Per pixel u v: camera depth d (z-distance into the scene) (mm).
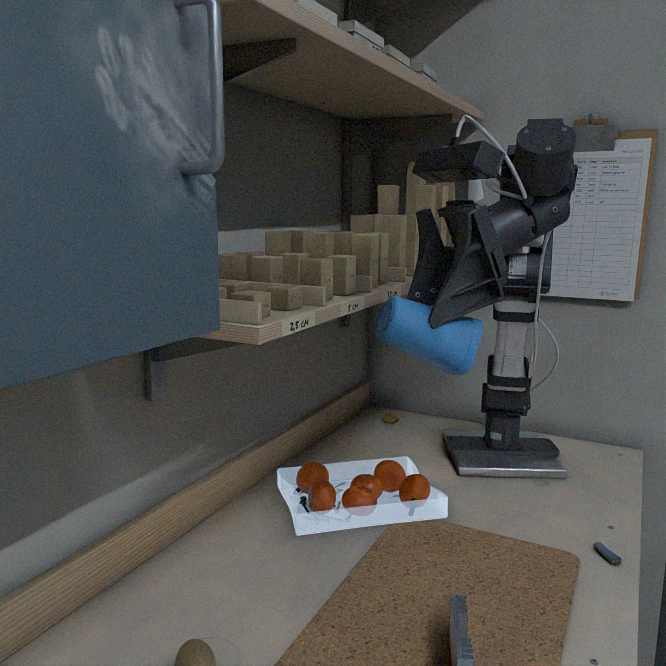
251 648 665
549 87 1207
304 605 736
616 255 1188
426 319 645
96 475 755
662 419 1220
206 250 524
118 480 788
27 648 665
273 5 557
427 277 697
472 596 751
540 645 671
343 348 1354
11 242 364
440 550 850
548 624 704
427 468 1123
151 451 837
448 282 632
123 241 441
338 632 685
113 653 657
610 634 696
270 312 644
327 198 1219
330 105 1075
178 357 791
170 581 781
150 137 455
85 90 400
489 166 596
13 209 363
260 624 703
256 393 1057
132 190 444
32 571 687
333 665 637
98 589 753
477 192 654
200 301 524
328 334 1281
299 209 1126
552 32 1189
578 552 858
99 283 425
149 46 446
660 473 1239
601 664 651
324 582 781
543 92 1213
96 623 703
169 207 479
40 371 390
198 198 509
